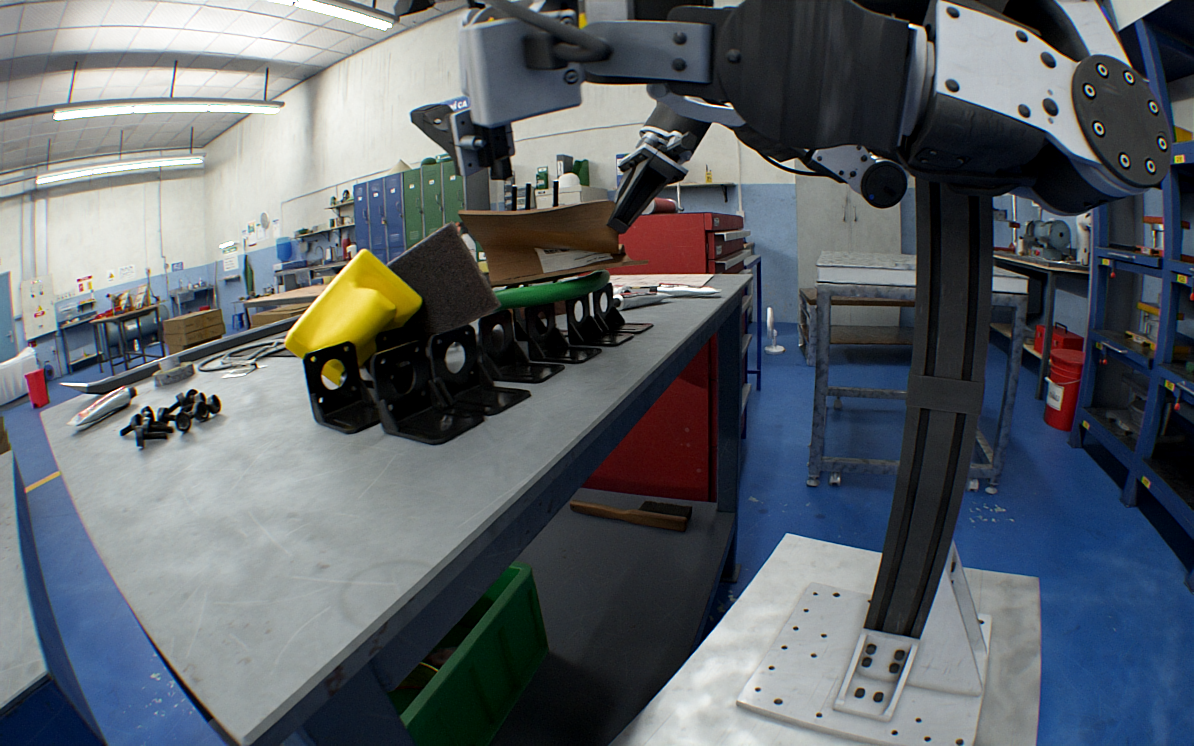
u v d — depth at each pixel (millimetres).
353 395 353
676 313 688
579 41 115
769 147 502
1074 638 788
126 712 481
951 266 319
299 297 2235
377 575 164
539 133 5025
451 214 5083
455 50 5061
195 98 3889
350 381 350
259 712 88
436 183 5049
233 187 6945
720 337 1164
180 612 116
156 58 3078
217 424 315
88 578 859
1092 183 138
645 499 1362
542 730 629
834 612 535
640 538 1174
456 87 5180
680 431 1499
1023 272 3052
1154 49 783
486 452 277
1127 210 1718
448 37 5042
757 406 2644
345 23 4485
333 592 150
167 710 571
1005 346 3580
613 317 623
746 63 165
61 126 2808
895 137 163
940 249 329
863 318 4143
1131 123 111
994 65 133
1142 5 1038
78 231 4481
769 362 3457
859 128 164
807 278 4210
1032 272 3025
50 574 748
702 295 850
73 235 4377
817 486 1784
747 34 158
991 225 294
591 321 567
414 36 5163
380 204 5349
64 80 2001
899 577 389
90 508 160
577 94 160
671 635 848
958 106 141
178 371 455
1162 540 962
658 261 1393
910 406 360
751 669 475
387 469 254
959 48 136
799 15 146
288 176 6367
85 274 4801
